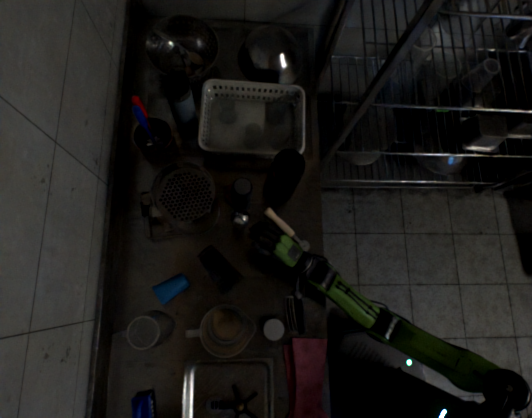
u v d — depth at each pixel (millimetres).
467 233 2151
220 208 1232
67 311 844
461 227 2156
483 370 932
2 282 607
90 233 971
